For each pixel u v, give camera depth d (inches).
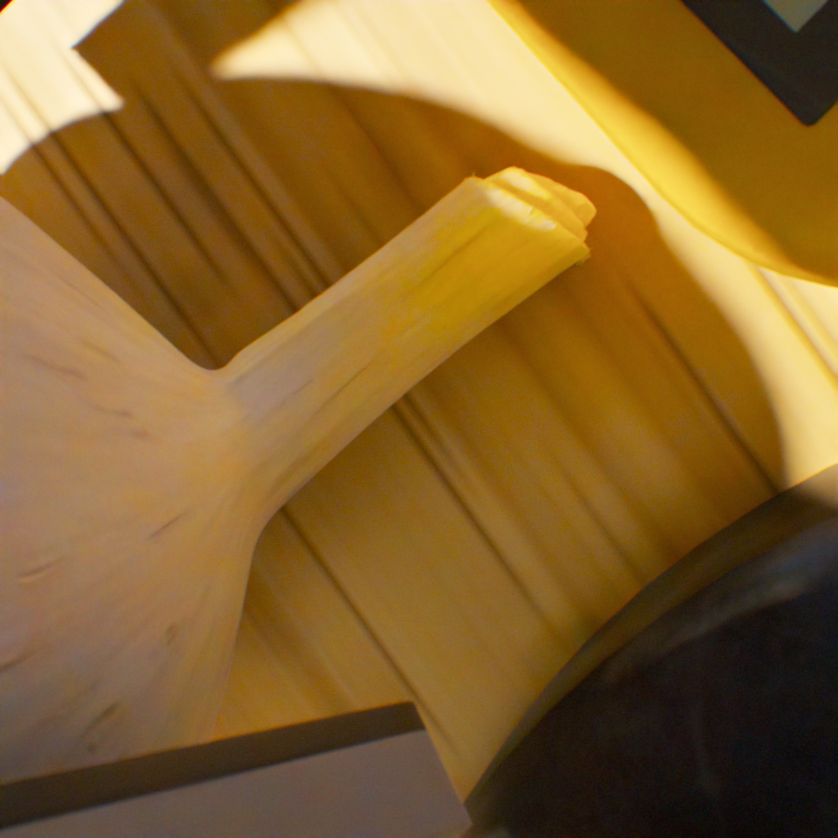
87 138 4.55
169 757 2.38
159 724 3.35
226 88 4.37
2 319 3.19
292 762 2.62
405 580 4.54
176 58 4.40
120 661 3.20
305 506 4.59
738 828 3.45
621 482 4.27
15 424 3.07
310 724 2.72
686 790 3.55
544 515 4.36
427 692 4.60
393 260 3.87
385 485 4.49
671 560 4.27
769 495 4.15
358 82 4.25
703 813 3.51
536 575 4.41
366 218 4.33
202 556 3.52
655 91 3.27
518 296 3.95
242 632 4.75
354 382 3.81
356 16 4.21
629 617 3.99
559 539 4.36
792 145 3.20
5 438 3.03
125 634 3.21
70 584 3.08
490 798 3.94
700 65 3.23
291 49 4.29
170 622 3.37
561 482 4.32
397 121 4.24
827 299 3.99
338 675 4.68
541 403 4.29
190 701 3.51
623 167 4.07
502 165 4.18
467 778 4.62
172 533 3.40
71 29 4.48
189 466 3.52
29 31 4.53
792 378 4.06
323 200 4.36
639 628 3.79
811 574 3.51
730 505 4.19
